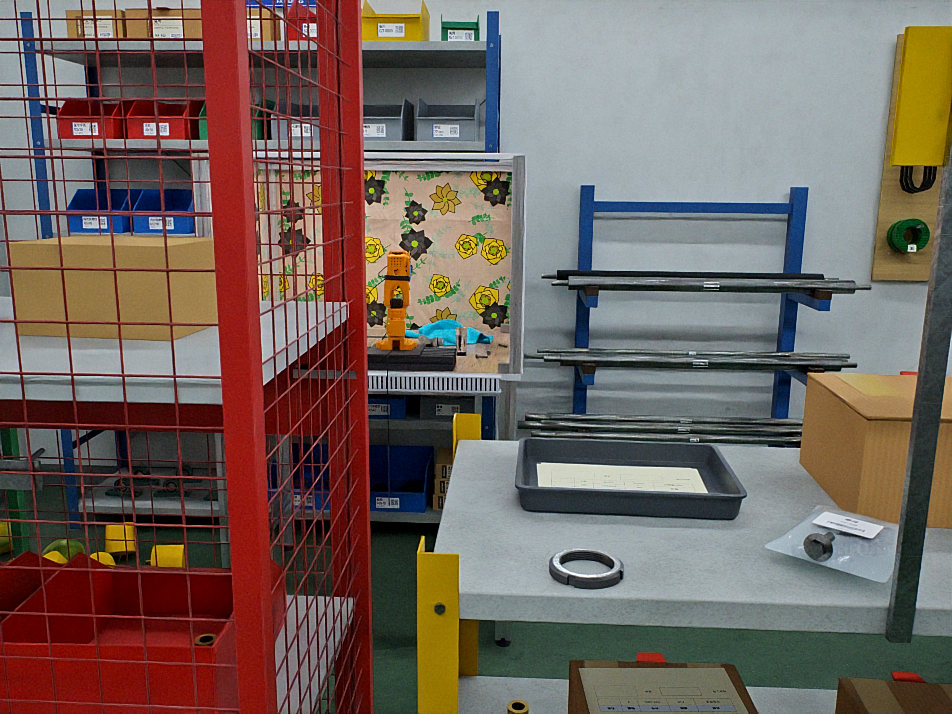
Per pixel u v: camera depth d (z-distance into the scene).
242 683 0.823
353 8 1.218
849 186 3.177
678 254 3.264
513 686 1.320
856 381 1.096
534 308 3.338
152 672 0.977
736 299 3.288
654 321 3.323
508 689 1.312
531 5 3.104
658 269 3.280
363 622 1.421
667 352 3.218
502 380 2.213
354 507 1.379
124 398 0.784
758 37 3.086
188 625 1.294
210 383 0.782
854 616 0.778
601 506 0.974
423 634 0.802
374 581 2.769
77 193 2.999
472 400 2.997
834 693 1.310
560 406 3.416
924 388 0.717
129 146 2.847
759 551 0.888
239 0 0.703
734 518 0.975
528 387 3.406
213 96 0.708
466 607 0.797
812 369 2.924
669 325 3.323
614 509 0.974
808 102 3.123
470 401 3.008
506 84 3.167
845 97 3.112
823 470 1.072
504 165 2.702
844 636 2.457
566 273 3.167
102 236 1.092
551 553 0.879
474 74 3.166
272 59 2.967
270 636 0.832
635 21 3.097
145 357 0.875
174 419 1.387
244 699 0.827
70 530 3.148
